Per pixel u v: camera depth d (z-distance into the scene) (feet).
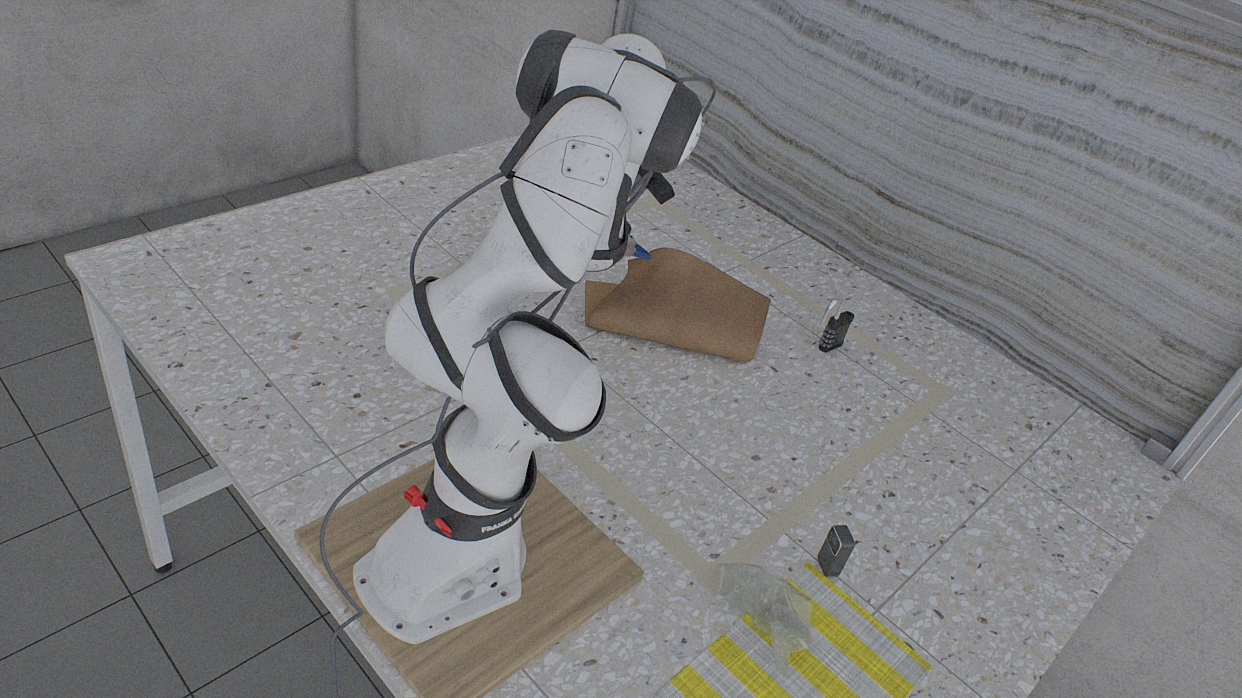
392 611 3.556
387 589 3.538
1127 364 5.239
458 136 9.958
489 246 3.056
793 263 6.244
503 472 3.320
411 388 4.674
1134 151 4.824
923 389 5.373
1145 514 4.837
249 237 5.459
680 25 6.750
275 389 4.511
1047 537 4.584
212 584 6.776
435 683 3.386
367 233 5.693
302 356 4.728
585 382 3.010
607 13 7.696
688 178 6.963
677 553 4.120
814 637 3.882
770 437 4.829
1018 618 4.149
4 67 8.419
